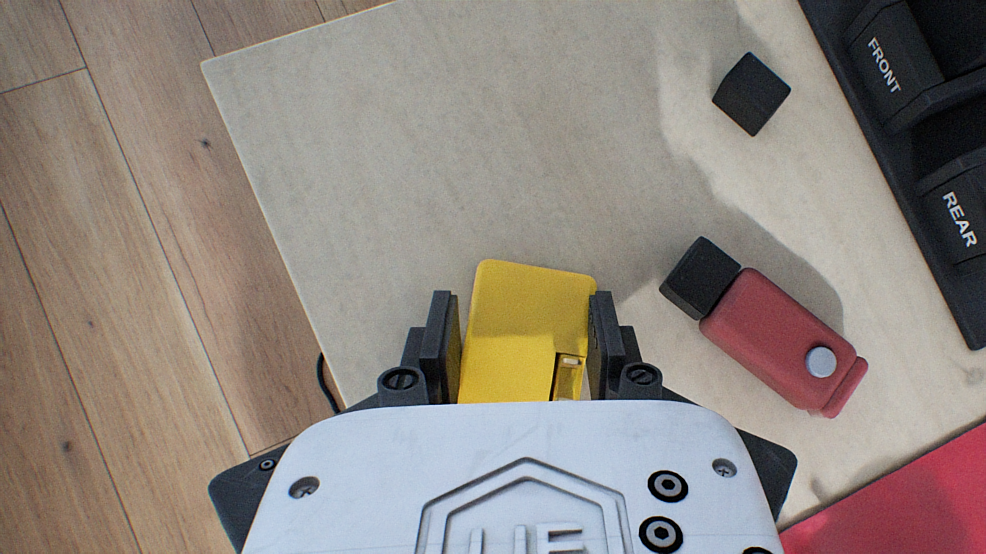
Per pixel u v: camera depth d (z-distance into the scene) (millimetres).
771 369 215
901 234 252
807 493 233
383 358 217
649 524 113
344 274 219
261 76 224
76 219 1022
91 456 981
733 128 247
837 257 247
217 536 992
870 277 248
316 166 222
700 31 251
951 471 240
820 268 245
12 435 969
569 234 232
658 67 246
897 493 235
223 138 1071
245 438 1016
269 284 1051
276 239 218
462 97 233
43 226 1013
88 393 992
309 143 223
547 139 236
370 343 217
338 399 1044
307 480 117
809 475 234
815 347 216
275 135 222
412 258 223
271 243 1060
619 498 118
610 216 235
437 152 229
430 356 168
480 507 114
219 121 1073
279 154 221
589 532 111
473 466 120
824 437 236
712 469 127
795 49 256
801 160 250
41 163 1025
